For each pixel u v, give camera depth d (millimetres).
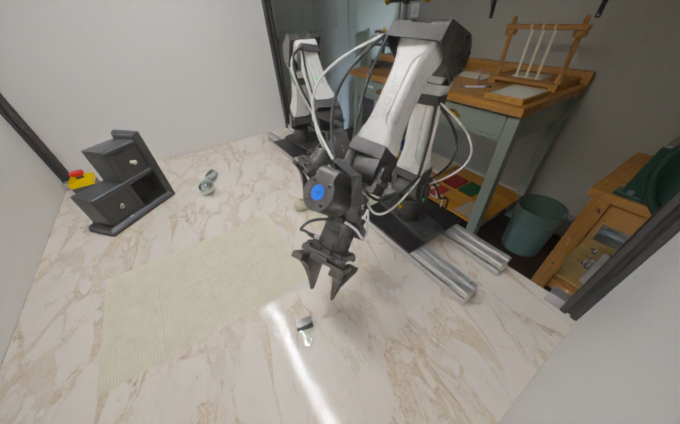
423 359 445
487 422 374
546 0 1289
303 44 663
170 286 590
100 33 838
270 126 1327
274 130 1348
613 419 130
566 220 1578
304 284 578
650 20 1050
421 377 423
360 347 465
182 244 698
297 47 670
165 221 781
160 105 1024
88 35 826
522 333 472
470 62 1675
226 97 1143
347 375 430
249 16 1040
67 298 577
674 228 329
